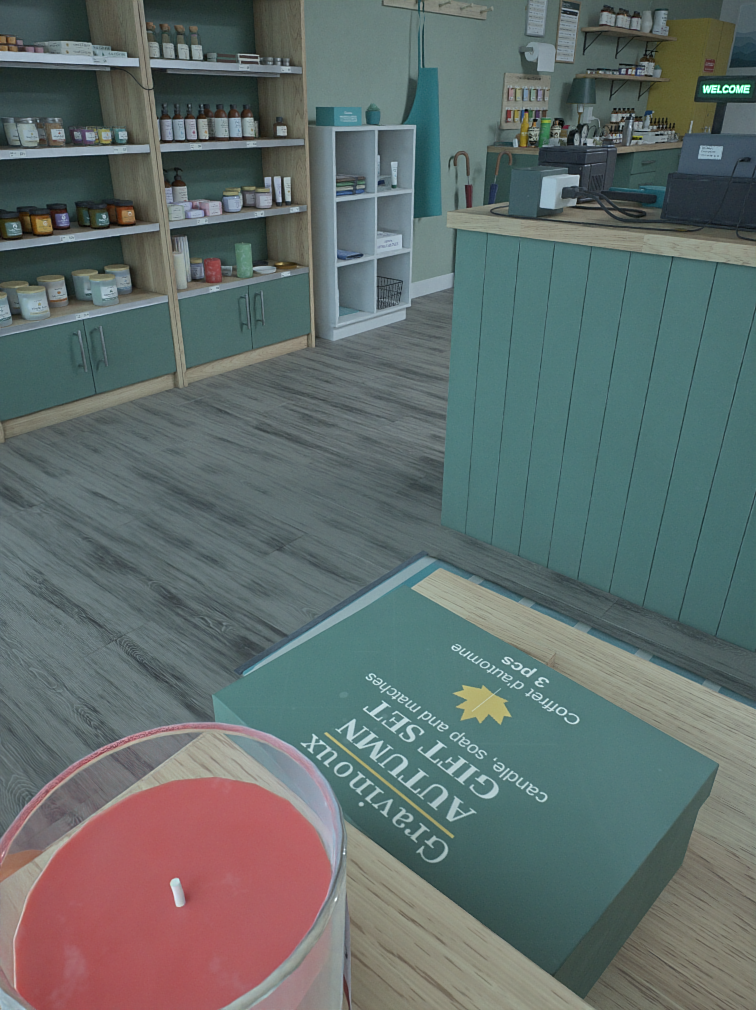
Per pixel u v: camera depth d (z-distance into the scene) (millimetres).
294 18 3296
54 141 2722
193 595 1984
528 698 453
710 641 1834
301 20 3278
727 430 1649
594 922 330
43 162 2936
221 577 2060
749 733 544
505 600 686
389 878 266
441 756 412
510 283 1868
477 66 4780
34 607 1931
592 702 450
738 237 1547
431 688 460
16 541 2217
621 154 5426
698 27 6274
